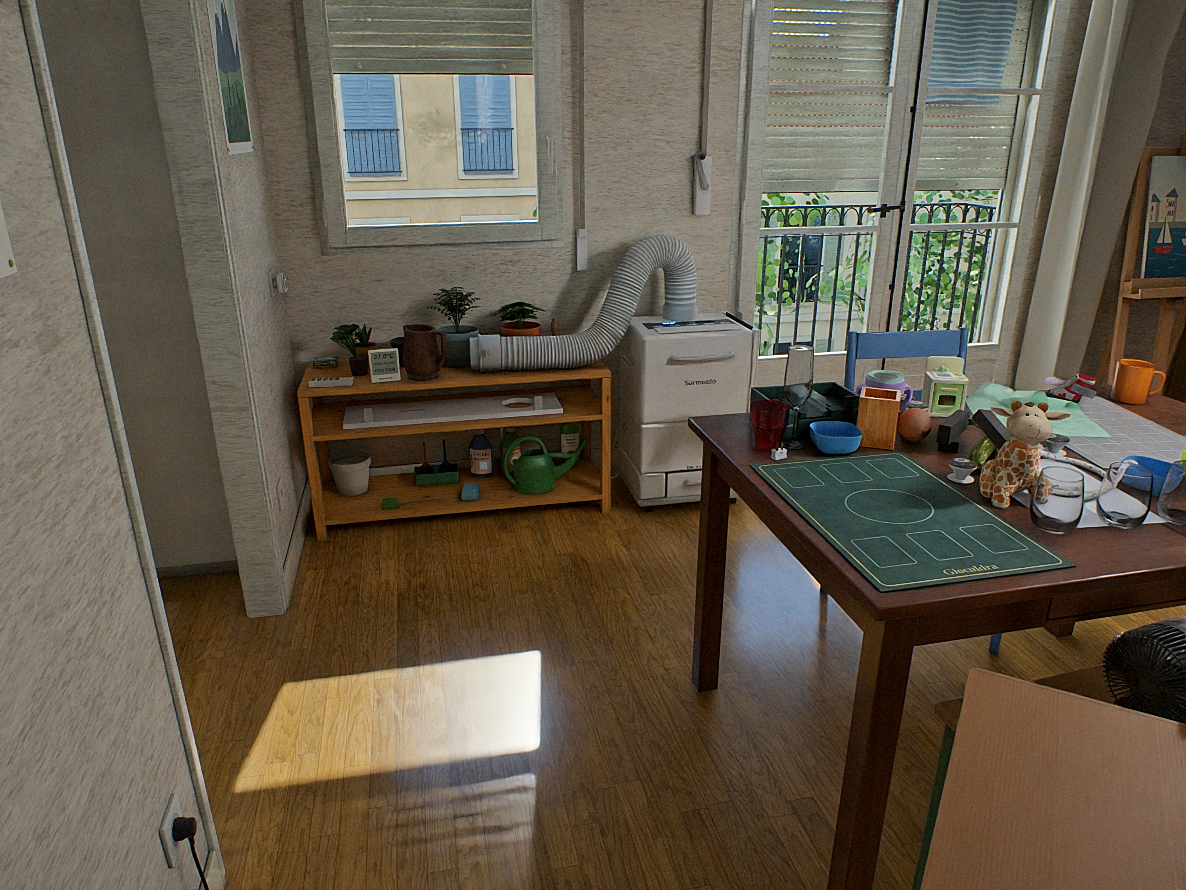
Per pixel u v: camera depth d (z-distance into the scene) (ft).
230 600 8.415
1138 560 4.219
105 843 3.580
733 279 10.983
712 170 10.423
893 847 5.480
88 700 3.544
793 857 5.414
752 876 5.277
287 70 9.028
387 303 10.147
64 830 3.212
